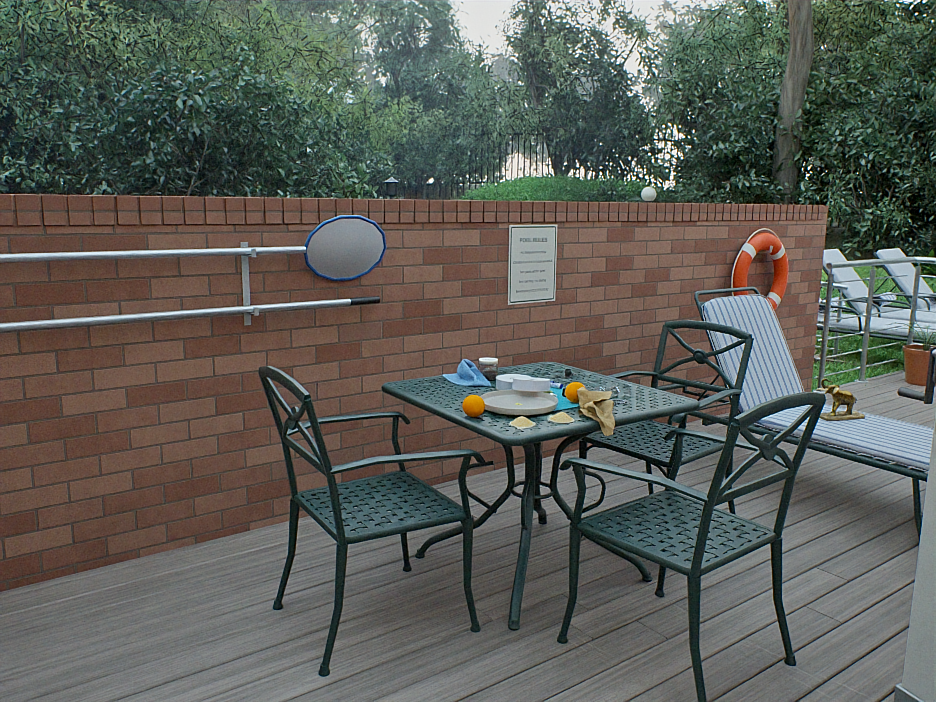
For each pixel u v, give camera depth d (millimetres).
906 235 13737
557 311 4344
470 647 2538
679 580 3006
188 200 3053
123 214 2920
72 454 2951
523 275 4149
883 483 4089
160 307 3060
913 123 13097
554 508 3710
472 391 2973
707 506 2095
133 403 3056
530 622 2694
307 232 3380
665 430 3535
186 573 3029
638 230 4637
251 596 2854
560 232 4265
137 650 2503
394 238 3645
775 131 15284
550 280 4270
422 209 3703
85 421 2960
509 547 3282
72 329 2884
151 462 3133
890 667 2445
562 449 2965
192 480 3245
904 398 5931
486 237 3967
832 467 4335
